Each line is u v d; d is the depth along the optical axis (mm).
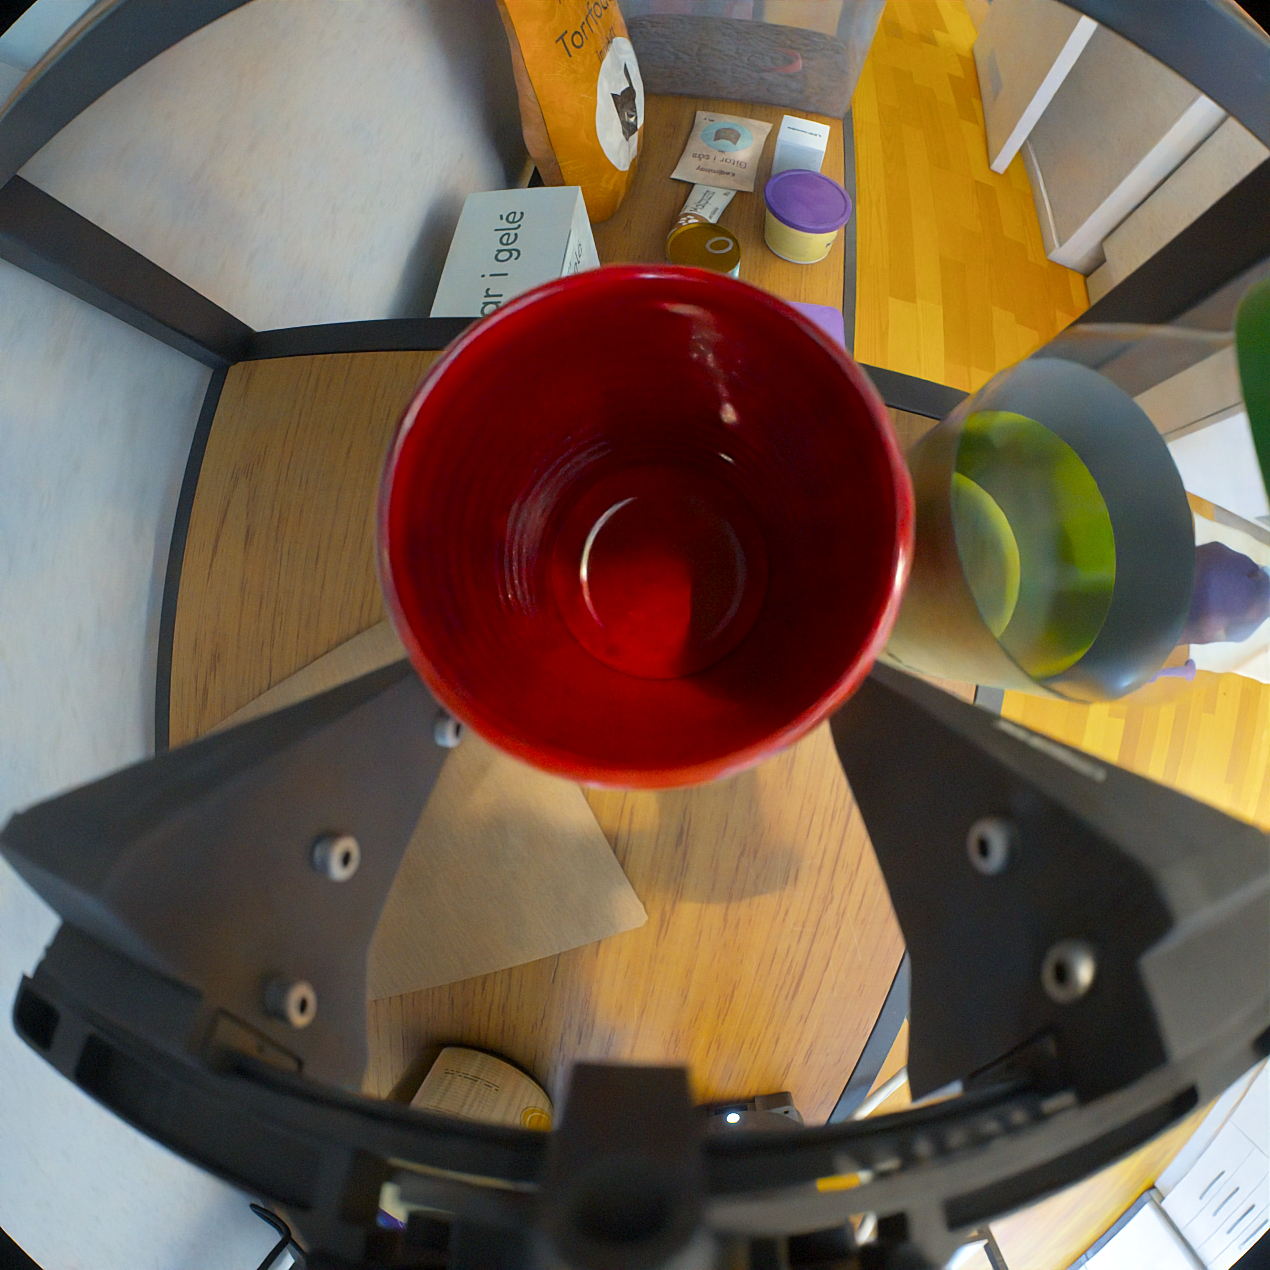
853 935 183
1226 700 923
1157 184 542
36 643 145
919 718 69
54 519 147
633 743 96
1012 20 622
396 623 82
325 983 59
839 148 469
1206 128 315
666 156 486
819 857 184
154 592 218
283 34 140
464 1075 170
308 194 236
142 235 141
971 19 939
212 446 205
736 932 186
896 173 996
